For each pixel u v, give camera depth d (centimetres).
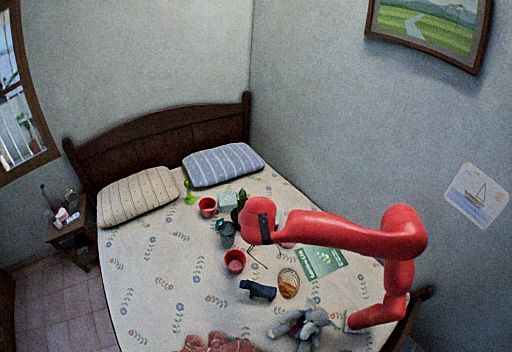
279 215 103.5
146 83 100.5
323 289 76.3
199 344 53.2
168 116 118.8
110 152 107.0
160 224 100.9
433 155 53.5
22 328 43.8
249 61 132.9
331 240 30.2
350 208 104.4
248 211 36.1
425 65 42.5
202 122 139.6
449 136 44.7
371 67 63.5
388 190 78.7
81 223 88.6
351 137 88.7
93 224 130.1
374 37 54.7
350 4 53.7
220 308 68.9
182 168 142.6
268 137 151.6
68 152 84.1
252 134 170.3
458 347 34.2
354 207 101.5
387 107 65.5
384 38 49.9
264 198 36.6
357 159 90.1
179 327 60.1
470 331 30.8
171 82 110.4
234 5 95.0
